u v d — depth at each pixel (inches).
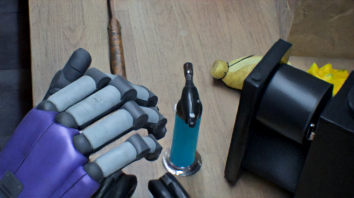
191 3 57.17
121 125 35.47
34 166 34.87
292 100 39.30
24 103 98.30
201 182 45.51
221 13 56.52
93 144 34.78
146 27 55.04
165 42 54.01
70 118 35.29
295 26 51.50
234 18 56.19
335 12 50.81
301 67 52.86
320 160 39.50
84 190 34.04
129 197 42.96
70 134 34.83
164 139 47.72
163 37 54.37
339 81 47.78
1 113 96.91
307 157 39.92
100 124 35.32
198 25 55.46
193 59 52.92
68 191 34.11
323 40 52.52
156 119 37.25
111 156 34.65
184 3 57.13
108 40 53.88
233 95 50.68
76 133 35.07
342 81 47.75
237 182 45.64
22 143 35.67
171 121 48.81
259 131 42.94
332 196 40.65
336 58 53.67
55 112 35.98
